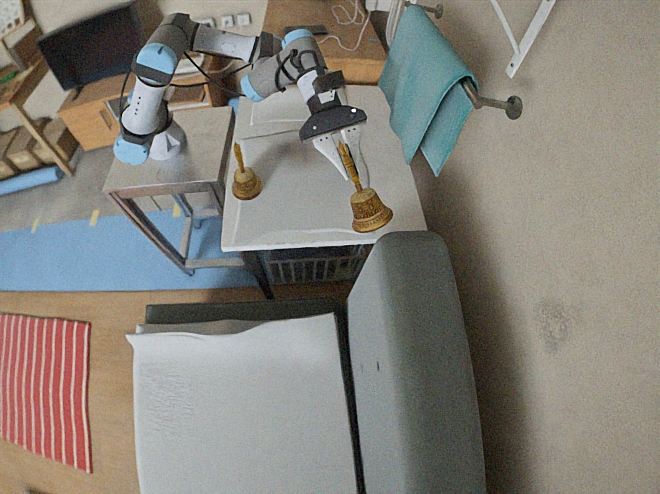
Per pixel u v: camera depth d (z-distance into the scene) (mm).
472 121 656
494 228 620
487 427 617
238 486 657
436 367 435
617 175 289
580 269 377
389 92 625
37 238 1306
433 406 409
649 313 242
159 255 1373
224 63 1647
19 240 1278
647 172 237
